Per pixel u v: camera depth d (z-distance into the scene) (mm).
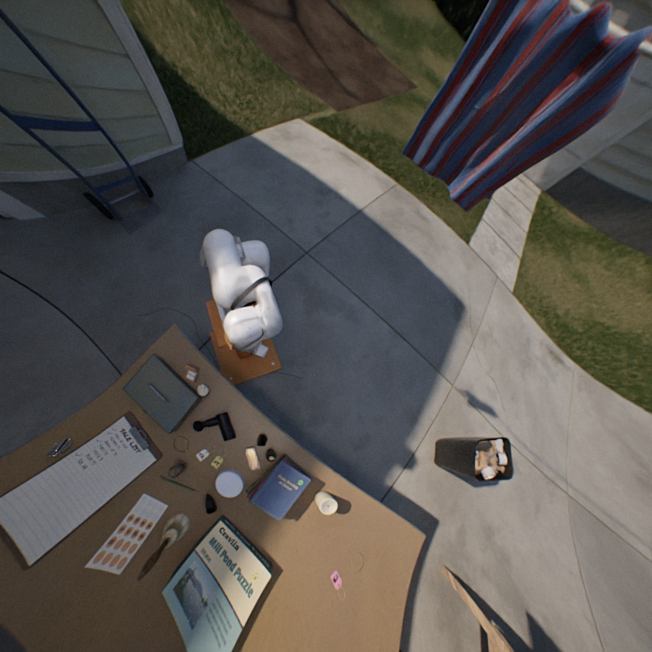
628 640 1728
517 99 519
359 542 830
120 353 1438
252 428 897
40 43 1306
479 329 2351
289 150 2529
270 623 698
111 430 740
